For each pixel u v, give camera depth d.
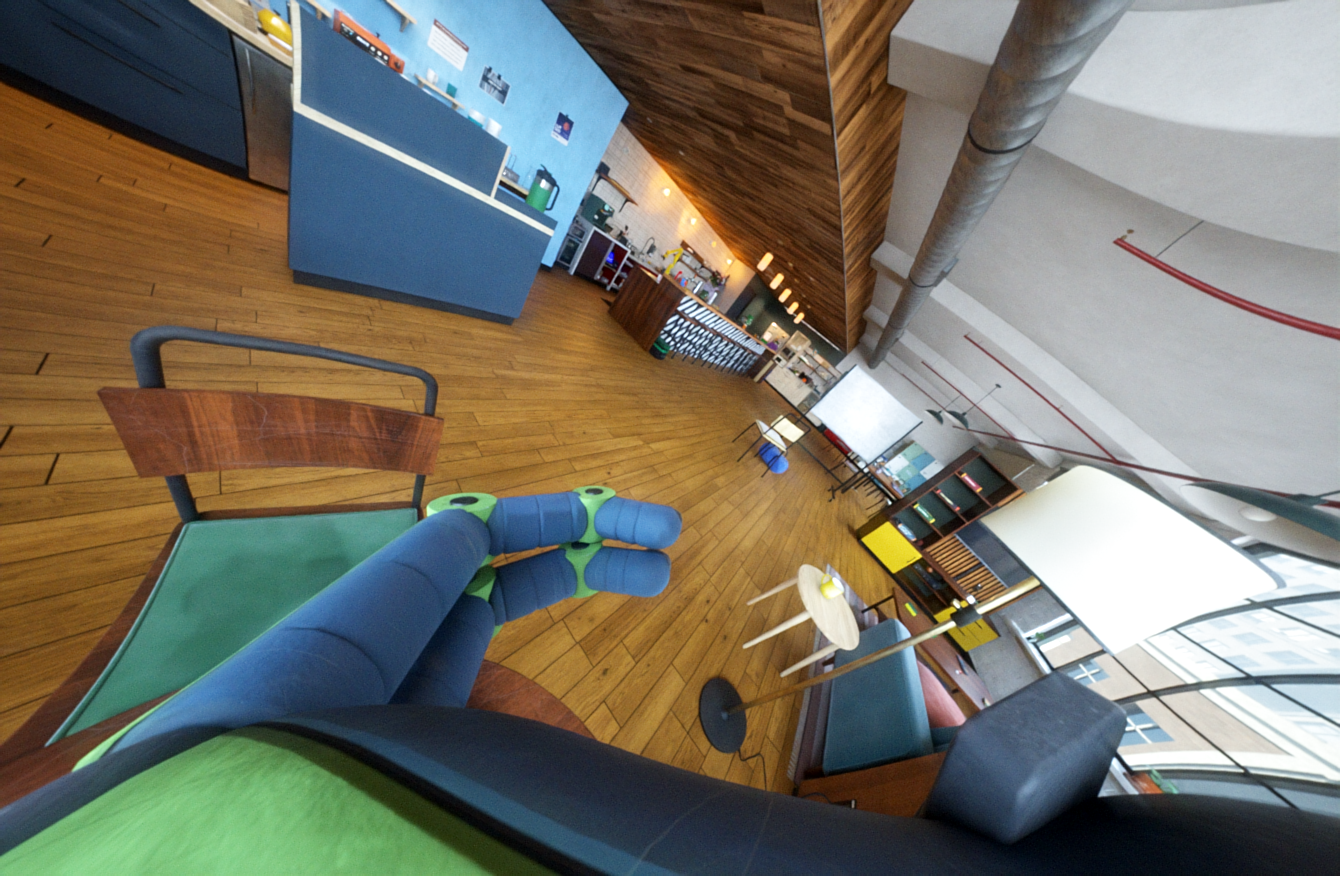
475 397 1.692
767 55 1.417
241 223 1.431
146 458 0.339
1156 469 2.265
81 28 1.178
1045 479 4.636
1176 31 0.833
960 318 3.293
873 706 1.187
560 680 0.972
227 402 0.374
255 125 1.550
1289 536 1.207
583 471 1.807
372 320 1.597
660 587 0.082
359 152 1.220
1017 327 2.962
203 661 0.339
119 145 1.288
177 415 0.341
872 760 0.988
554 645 1.043
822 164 2.000
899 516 4.015
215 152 1.522
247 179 1.701
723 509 2.481
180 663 0.327
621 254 5.677
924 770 0.814
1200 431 1.948
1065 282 2.005
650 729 1.014
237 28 1.316
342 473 0.995
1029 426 4.781
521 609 0.073
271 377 1.037
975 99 1.256
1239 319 1.292
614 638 1.193
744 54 1.520
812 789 1.035
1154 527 0.441
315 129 1.073
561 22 2.423
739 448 3.823
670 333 4.999
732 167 3.161
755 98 1.836
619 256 5.709
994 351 3.277
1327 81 0.738
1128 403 2.388
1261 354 1.338
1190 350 1.581
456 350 1.878
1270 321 1.225
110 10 1.181
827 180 2.137
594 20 2.103
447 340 1.892
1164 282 1.422
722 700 1.234
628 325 4.542
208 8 1.255
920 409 8.708
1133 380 2.144
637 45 2.099
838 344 9.138
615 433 2.328
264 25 1.487
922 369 7.226
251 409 0.400
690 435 3.180
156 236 1.079
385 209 1.448
